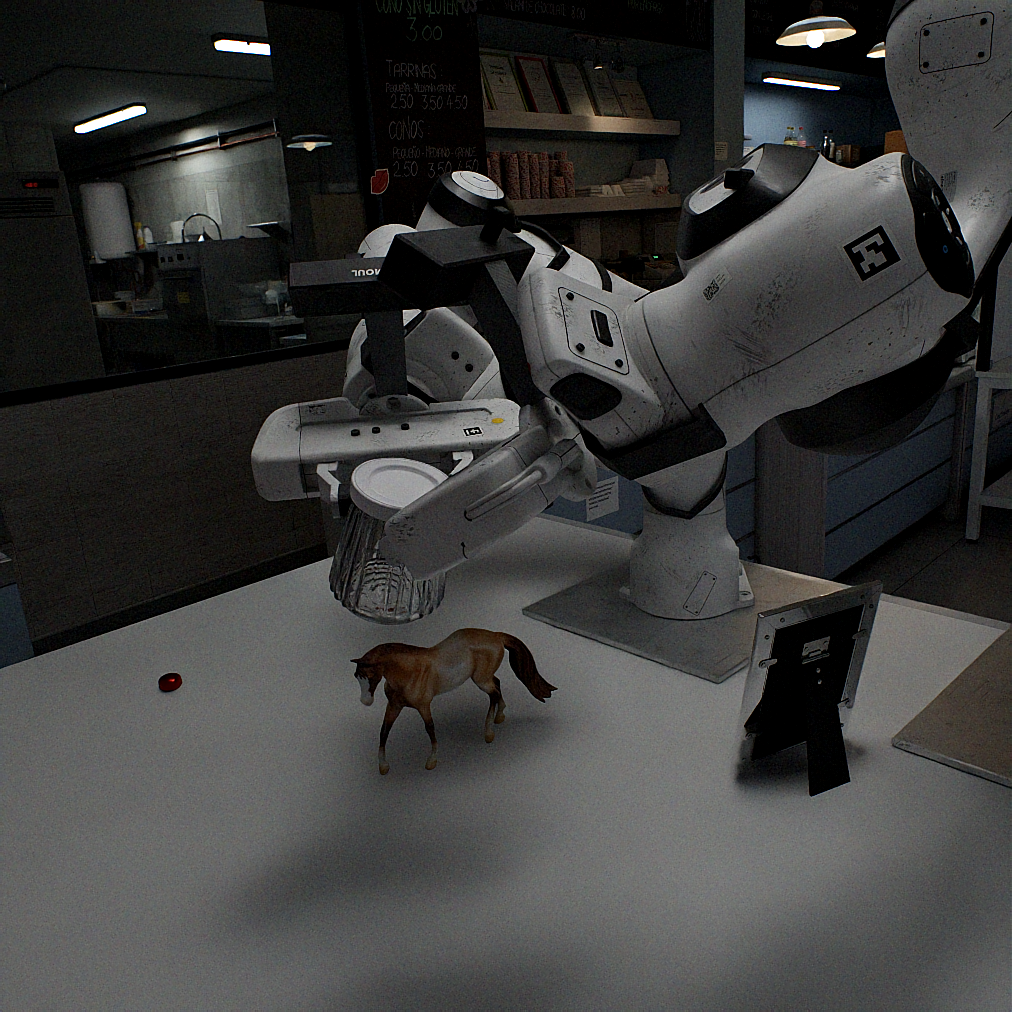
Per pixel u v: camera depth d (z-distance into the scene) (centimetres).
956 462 401.8
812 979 63.4
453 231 46.9
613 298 44.3
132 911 74.9
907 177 37.3
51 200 426.5
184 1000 65.6
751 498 321.1
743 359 40.1
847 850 75.9
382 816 84.9
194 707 108.0
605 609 124.8
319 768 93.5
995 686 97.8
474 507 40.5
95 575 342.2
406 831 82.5
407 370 70.0
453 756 93.9
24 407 315.1
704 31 564.9
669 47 551.5
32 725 106.6
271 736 100.3
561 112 543.9
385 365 65.7
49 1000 66.4
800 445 52.5
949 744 88.0
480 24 455.4
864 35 717.2
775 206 42.4
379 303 63.1
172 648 124.8
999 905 68.9
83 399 329.0
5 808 90.5
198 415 362.1
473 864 77.5
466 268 44.2
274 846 81.8
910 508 375.3
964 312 50.0
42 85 614.3
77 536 335.1
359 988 65.5
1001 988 61.6
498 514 41.2
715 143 587.0
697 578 118.9
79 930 73.2
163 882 78.1
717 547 119.2
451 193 105.6
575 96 557.7
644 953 66.8
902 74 56.4
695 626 117.5
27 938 72.7
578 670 110.2
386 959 68.0
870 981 62.9
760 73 678.6
